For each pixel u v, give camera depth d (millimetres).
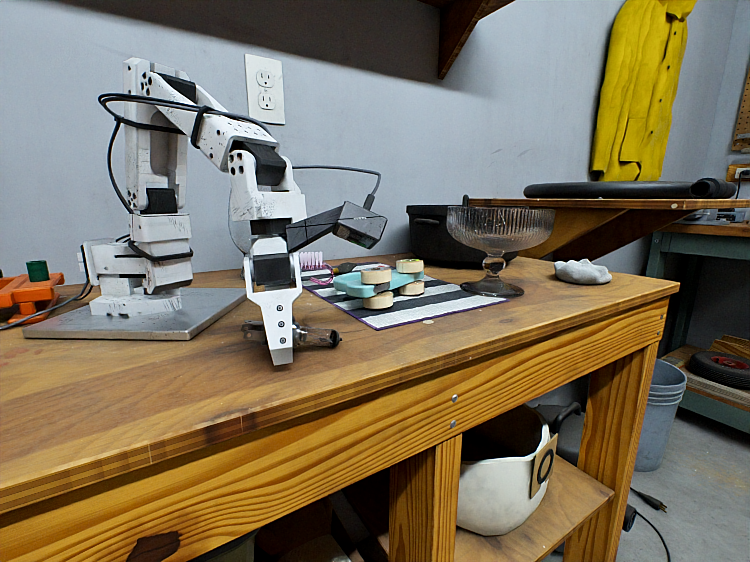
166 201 388
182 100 305
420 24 828
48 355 322
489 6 832
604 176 1300
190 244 664
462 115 947
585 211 777
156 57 584
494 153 1037
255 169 284
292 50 692
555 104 1139
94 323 369
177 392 261
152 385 271
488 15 928
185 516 238
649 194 751
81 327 358
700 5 1515
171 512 233
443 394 353
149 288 392
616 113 1216
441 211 681
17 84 507
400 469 435
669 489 1250
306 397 261
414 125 873
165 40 586
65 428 220
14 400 250
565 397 1560
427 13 832
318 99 737
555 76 1113
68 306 465
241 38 642
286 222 311
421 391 335
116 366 301
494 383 395
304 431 275
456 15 807
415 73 846
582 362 495
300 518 580
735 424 1434
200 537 247
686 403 1564
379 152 837
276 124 703
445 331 383
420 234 740
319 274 659
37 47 510
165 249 391
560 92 1141
